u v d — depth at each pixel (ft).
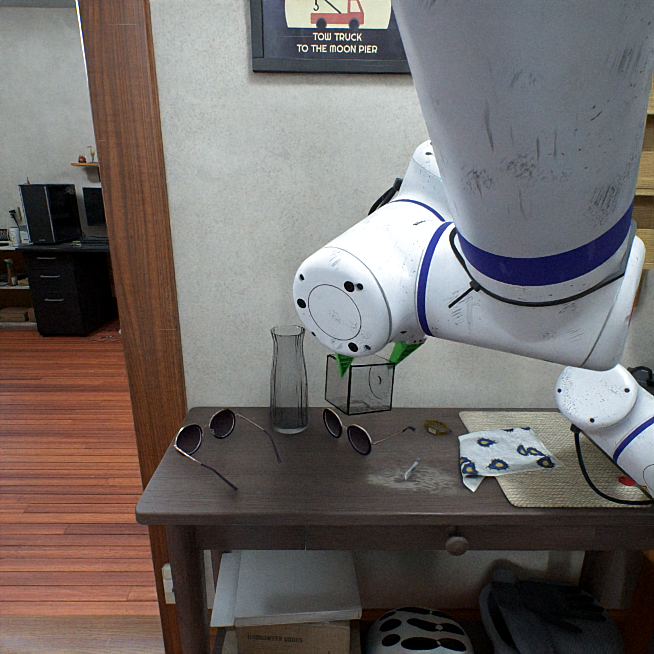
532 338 1.050
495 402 3.391
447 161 0.737
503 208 0.735
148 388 3.263
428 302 1.174
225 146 2.823
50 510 6.020
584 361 1.033
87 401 8.937
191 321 3.174
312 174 2.879
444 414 3.218
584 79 0.546
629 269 0.939
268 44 2.634
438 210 1.428
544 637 2.980
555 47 0.513
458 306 1.128
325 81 2.716
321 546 2.479
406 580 3.916
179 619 2.625
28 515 5.928
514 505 2.325
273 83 2.717
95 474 6.755
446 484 2.479
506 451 2.711
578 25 0.496
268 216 2.957
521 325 1.020
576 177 0.663
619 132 0.627
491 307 1.040
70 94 12.498
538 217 0.729
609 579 3.932
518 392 3.367
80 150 12.945
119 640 4.327
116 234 2.923
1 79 12.370
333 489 2.430
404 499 2.360
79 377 9.996
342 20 2.598
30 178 13.168
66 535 5.605
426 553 3.827
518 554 3.838
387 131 2.805
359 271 1.143
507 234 0.783
